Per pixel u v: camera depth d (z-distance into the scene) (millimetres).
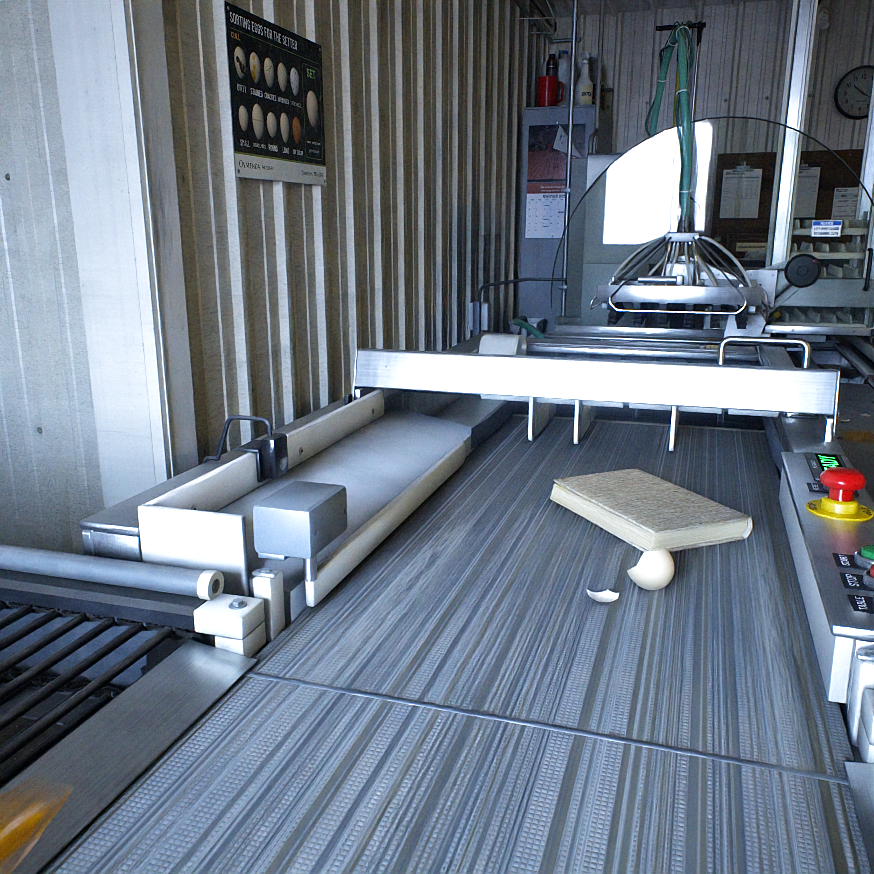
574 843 471
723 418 1448
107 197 1645
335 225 2523
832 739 567
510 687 627
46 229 1985
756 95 4984
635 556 874
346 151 2545
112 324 1712
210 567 744
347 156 2549
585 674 646
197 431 1874
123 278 1678
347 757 546
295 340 2330
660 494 989
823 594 641
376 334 2900
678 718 589
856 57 4793
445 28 3366
